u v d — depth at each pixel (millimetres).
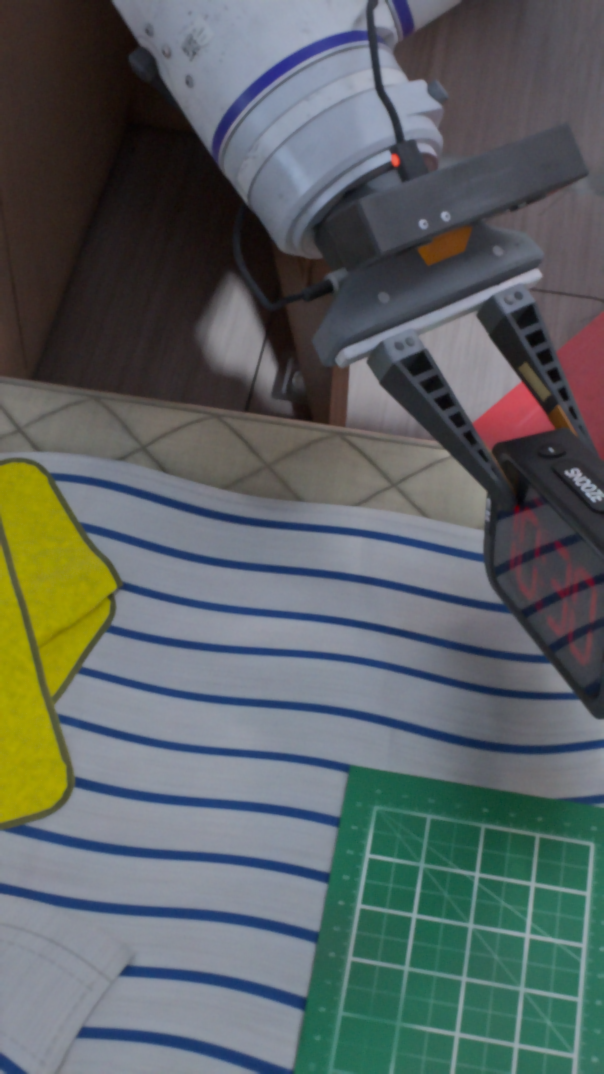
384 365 780
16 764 806
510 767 814
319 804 800
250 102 789
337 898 767
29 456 924
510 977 747
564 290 2062
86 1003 734
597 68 2328
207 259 2079
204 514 903
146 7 818
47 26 1728
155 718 826
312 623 862
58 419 953
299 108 781
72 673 840
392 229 722
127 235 2101
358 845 784
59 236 1901
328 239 801
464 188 742
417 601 873
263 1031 732
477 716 826
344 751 818
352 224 725
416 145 747
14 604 851
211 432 950
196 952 753
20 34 1641
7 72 1619
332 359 782
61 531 893
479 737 822
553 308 2042
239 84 791
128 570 880
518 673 844
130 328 2004
